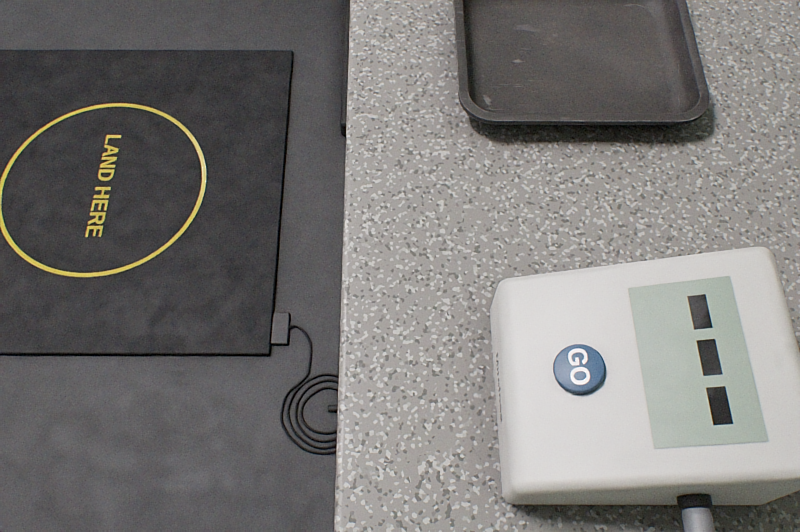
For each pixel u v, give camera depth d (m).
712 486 0.348
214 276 1.365
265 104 1.546
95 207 1.433
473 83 0.520
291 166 1.489
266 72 1.586
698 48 0.545
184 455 1.227
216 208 1.431
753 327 0.368
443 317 0.448
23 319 1.326
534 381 0.388
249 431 1.245
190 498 1.196
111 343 1.305
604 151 0.503
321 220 1.432
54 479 1.210
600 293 0.399
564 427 0.373
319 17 1.673
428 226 0.476
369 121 0.515
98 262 1.378
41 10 1.683
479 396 0.425
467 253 0.467
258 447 1.233
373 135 0.509
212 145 1.499
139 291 1.351
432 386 0.428
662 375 0.370
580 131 0.511
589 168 0.497
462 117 0.516
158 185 1.455
